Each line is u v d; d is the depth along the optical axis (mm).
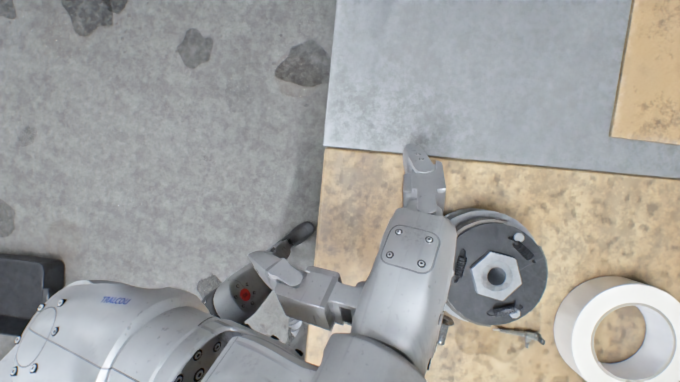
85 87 1266
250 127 1237
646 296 271
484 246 248
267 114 1231
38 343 155
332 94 304
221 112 1241
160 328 143
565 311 291
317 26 1207
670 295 295
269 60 1222
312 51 1211
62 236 1296
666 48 283
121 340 137
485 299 249
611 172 297
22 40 1272
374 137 304
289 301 164
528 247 246
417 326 124
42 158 1287
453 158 305
